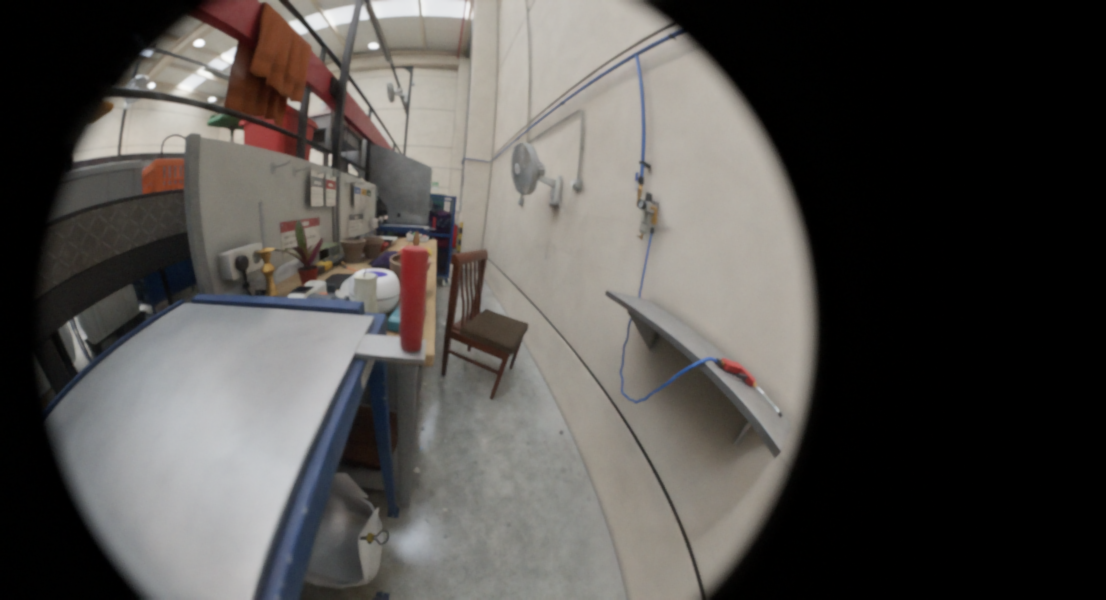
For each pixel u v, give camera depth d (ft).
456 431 4.050
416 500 2.809
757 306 0.600
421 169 6.622
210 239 1.178
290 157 1.868
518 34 4.249
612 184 2.798
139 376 0.434
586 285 3.950
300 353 0.739
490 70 8.239
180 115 12.502
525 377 5.573
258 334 0.816
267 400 0.530
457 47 17.064
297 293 1.474
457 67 19.992
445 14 10.235
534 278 6.550
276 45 0.998
